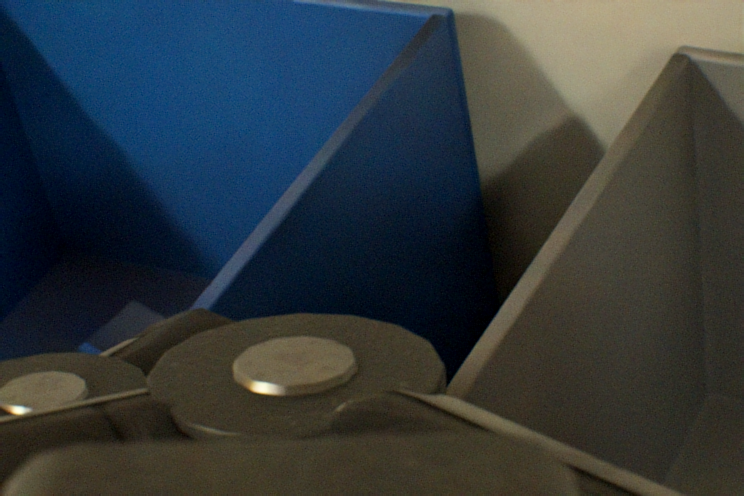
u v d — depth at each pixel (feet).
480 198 0.954
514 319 0.672
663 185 0.805
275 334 0.331
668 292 0.843
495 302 1.000
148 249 1.118
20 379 0.486
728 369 0.926
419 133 0.867
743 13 0.825
